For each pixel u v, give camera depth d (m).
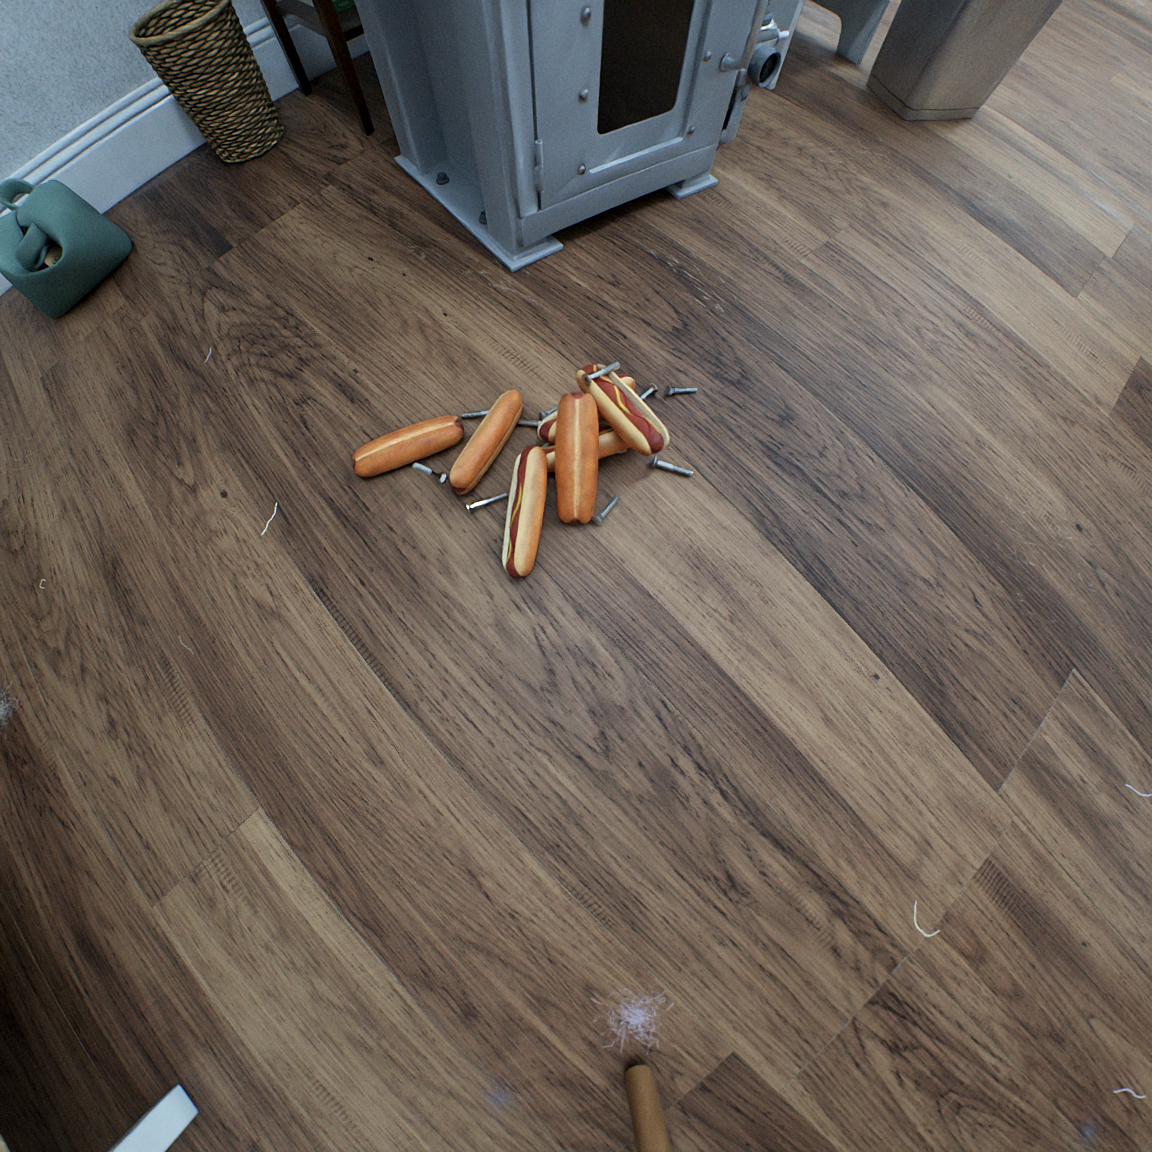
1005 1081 0.358
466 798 0.457
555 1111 0.376
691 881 0.431
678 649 0.485
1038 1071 0.357
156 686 0.489
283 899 0.433
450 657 0.490
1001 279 0.604
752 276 0.600
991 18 0.528
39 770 0.466
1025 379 0.557
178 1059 0.388
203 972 0.412
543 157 0.465
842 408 0.547
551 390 0.558
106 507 0.548
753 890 0.425
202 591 0.514
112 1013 0.399
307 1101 0.379
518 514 0.481
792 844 0.434
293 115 0.750
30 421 0.593
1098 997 0.371
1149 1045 0.352
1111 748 0.436
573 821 0.449
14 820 0.451
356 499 0.533
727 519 0.515
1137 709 0.444
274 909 0.430
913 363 0.563
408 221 0.646
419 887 0.436
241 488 0.544
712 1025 0.393
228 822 0.452
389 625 0.499
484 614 0.499
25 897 0.429
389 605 0.504
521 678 0.483
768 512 0.516
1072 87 0.767
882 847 0.428
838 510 0.515
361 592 0.508
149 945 0.418
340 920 0.428
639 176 0.563
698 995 0.402
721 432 0.540
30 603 0.519
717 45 0.428
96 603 0.515
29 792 0.460
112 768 0.466
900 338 0.574
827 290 0.594
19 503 0.557
